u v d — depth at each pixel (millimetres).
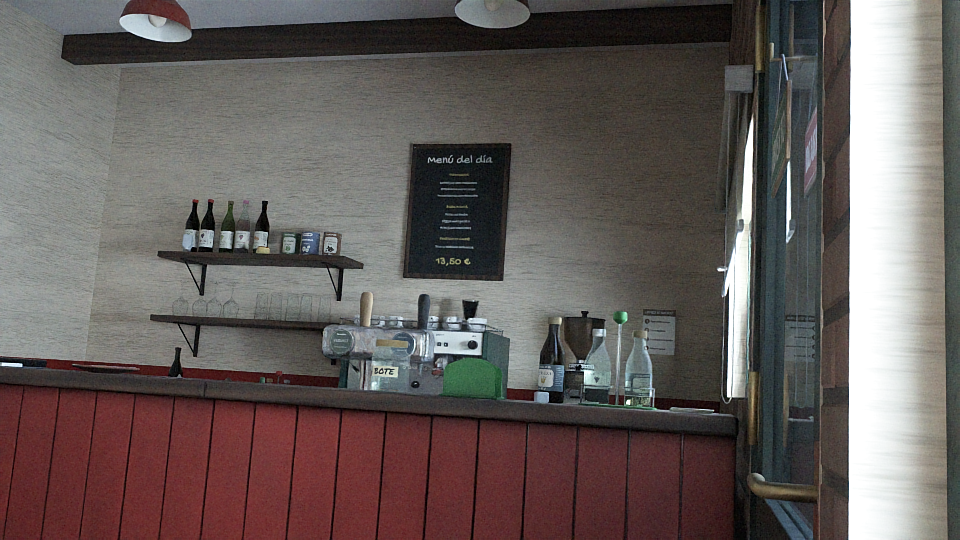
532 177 4273
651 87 4194
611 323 4073
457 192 4328
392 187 4448
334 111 4594
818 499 742
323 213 4521
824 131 755
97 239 4814
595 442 1821
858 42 628
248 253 4296
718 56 4137
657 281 4050
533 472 1843
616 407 1855
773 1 1649
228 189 4680
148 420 2086
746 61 2260
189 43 4314
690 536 1748
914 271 596
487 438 1878
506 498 1849
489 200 4281
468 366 1950
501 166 4292
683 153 4109
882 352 593
